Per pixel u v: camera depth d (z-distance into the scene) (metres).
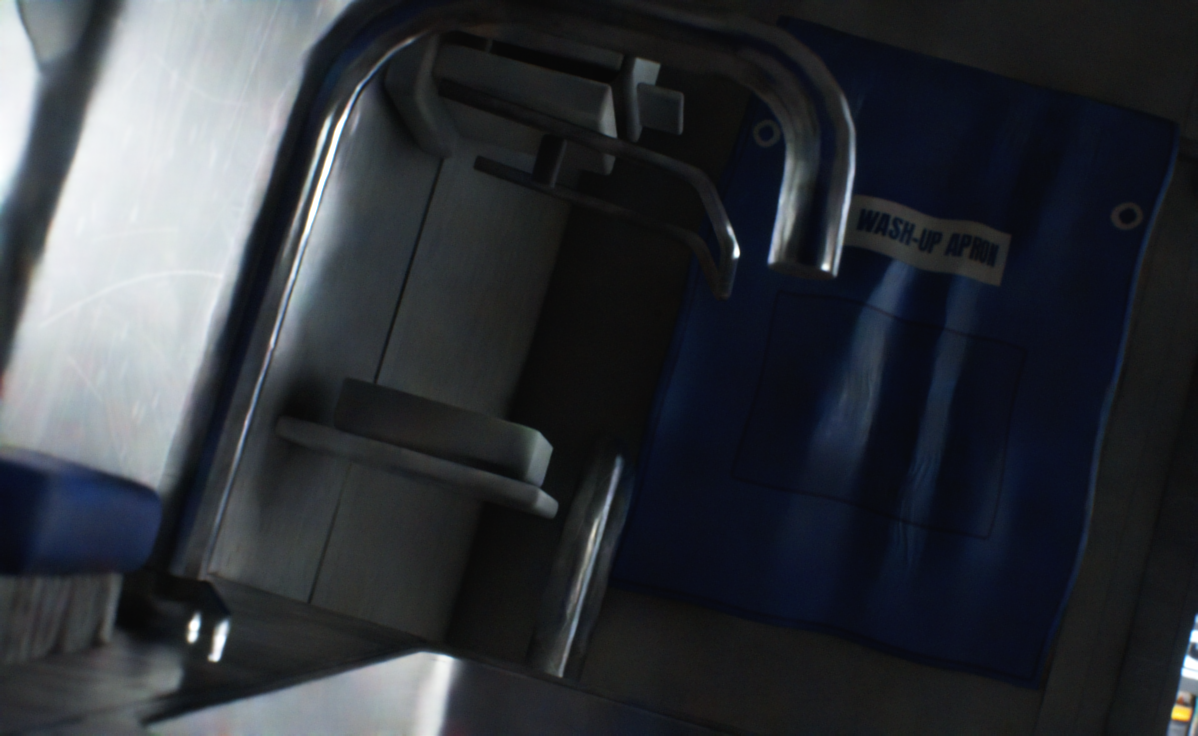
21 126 0.379
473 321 1.190
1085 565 1.520
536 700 0.610
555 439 1.551
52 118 0.394
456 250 1.048
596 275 1.569
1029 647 1.420
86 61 0.404
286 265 0.449
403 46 0.460
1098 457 1.437
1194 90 1.571
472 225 1.080
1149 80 1.575
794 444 1.431
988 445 1.442
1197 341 1.544
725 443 1.438
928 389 1.447
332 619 0.605
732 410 1.442
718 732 0.608
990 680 1.512
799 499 1.427
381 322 0.889
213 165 0.517
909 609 1.431
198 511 0.439
